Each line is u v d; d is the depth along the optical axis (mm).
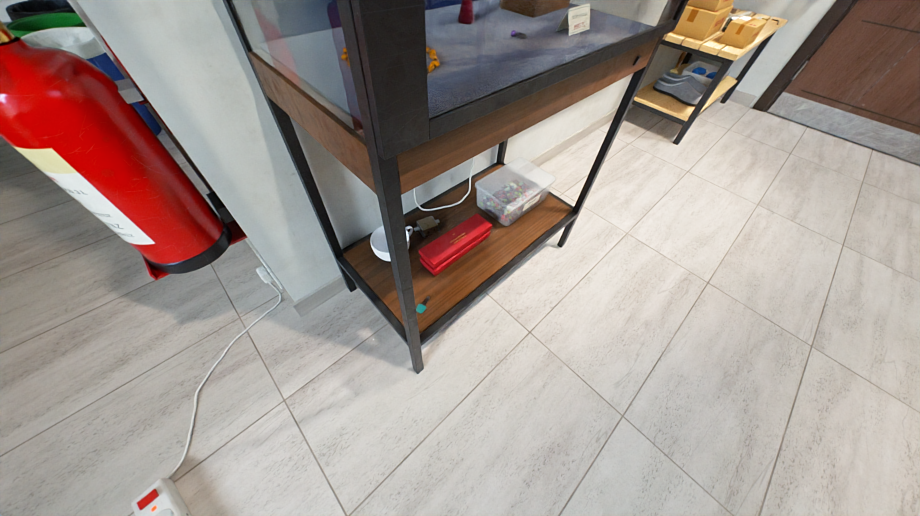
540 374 865
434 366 865
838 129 1781
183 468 696
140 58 421
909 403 861
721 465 748
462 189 1073
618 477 723
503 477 713
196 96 483
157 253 594
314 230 795
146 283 989
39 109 394
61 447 710
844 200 1429
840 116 1752
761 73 1892
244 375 827
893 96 1593
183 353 856
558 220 998
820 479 739
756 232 1267
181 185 570
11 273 989
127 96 473
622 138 1686
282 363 851
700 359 914
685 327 978
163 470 693
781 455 767
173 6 414
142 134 496
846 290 1100
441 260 809
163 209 549
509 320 965
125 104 472
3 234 1085
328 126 377
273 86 462
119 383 801
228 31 465
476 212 1004
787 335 977
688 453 760
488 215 997
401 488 692
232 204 616
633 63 624
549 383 850
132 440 725
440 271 842
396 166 342
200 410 770
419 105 297
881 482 741
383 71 252
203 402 782
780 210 1362
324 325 927
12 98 381
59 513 640
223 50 474
